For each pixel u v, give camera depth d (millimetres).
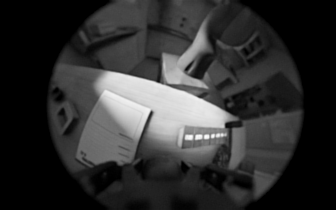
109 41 254
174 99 174
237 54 945
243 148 246
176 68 337
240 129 284
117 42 316
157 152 113
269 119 465
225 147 168
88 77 82
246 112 1935
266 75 527
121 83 130
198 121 180
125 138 91
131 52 651
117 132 87
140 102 137
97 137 62
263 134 504
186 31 842
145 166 63
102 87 102
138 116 116
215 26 94
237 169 182
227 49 965
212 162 147
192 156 135
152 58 1410
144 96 146
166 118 149
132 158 80
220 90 2163
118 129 90
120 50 436
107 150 64
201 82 379
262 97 1958
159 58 1353
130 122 106
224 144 185
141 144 107
